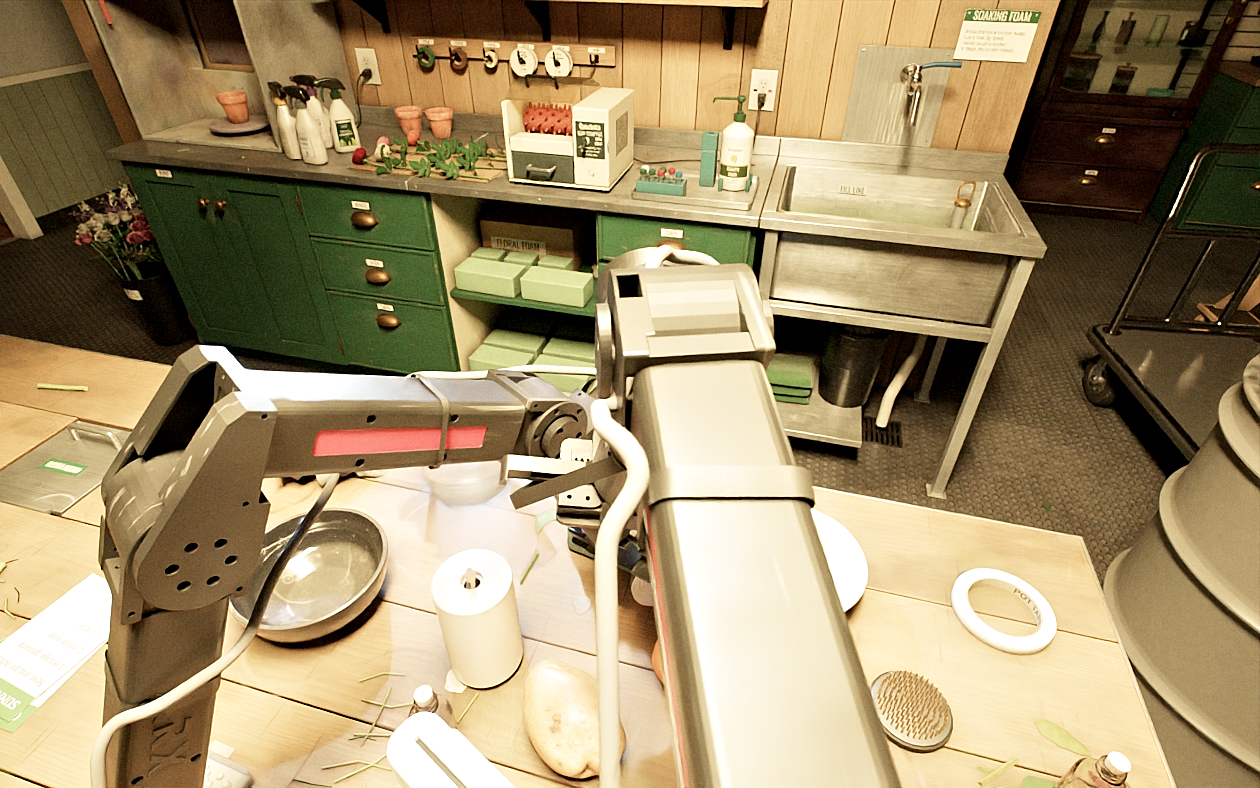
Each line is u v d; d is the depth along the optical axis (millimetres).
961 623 729
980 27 1901
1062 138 3925
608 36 2191
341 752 615
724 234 1857
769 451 219
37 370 1130
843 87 2090
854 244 1804
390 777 597
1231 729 1221
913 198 2105
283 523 769
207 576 345
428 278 2230
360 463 405
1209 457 1247
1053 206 4208
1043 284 3418
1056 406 2558
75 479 913
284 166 2126
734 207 1816
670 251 331
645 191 1869
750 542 197
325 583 763
